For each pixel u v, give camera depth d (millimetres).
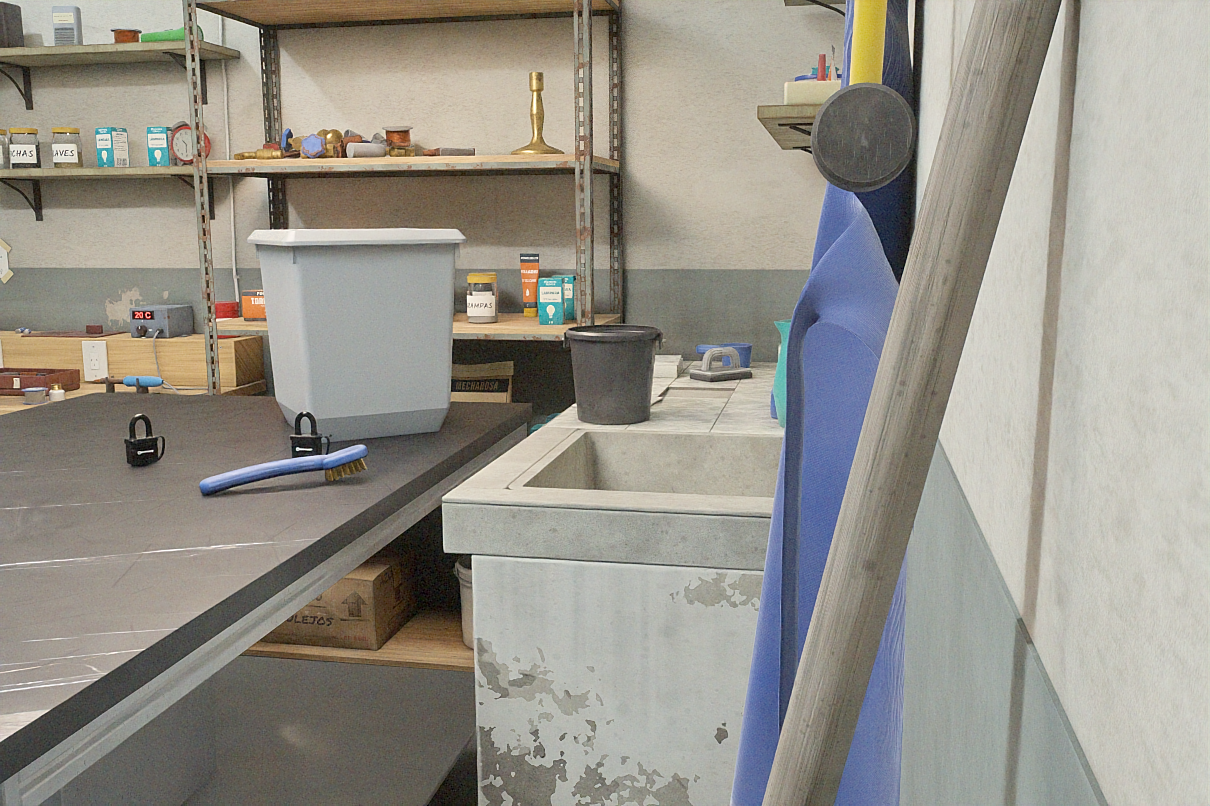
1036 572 345
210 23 3090
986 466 461
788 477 836
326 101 3060
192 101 2707
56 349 3169
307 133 3086
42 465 1790
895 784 902
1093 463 274
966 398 537
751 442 1932
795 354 829
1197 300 199
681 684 1488
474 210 3026
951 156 317
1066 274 312
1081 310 292
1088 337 283
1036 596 344
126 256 3259
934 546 656
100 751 972
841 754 362
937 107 740
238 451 1890
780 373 1972
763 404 2251
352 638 2916
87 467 1774
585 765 1535
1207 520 190
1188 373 203
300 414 1792
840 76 2410
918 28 946
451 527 1517
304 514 1481
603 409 2028
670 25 2844
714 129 2864
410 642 2969
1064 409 310
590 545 1481
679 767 1508
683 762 1505
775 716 976
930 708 654
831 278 815
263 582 1231
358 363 1945
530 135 2962
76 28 3052
